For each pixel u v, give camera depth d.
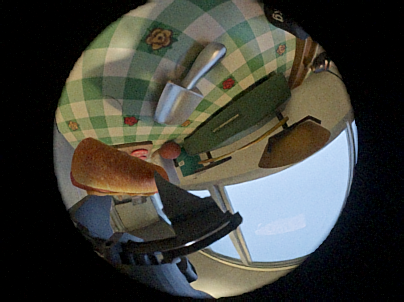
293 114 0.199
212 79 0.113
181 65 0.075
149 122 0.151
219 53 0.050
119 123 0.105
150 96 0.099
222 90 0.146
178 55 0.060
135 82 0.066
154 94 0.099
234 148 0.385
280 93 0.105
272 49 0.052
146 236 1.289
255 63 0.089
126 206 1.731
